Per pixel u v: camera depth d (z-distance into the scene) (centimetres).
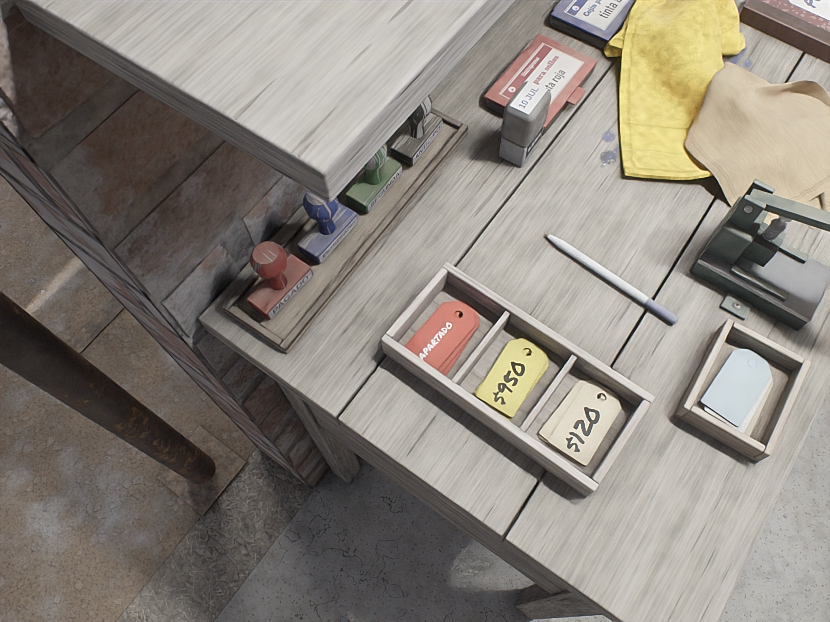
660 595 50.1
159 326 67.9
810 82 68.1
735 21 71.7
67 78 37.3
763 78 71.9
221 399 93.0
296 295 61.6
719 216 64.5
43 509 130.9
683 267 62.2
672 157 67.1
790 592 120.5
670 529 52.2
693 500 53.1
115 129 42.3
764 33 74.8
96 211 44.6
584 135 69.2
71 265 155.2
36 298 151.7
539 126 64.1
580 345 59.1
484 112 70.9
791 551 123.5
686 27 68.6
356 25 29.3
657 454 54.8
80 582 124.9
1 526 129.8
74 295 151.7
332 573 124.5
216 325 61.0
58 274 154.2
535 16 76.9
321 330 60.5
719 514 52.5
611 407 55.5
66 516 130.3
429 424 56.5
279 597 122.9
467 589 122.6
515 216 65.1
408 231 64.8
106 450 135.9
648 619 49.5
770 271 59.0
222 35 29.3
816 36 71.7
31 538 128.7
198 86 28.0
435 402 57.3
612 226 64.3
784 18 73.0
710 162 65.2
